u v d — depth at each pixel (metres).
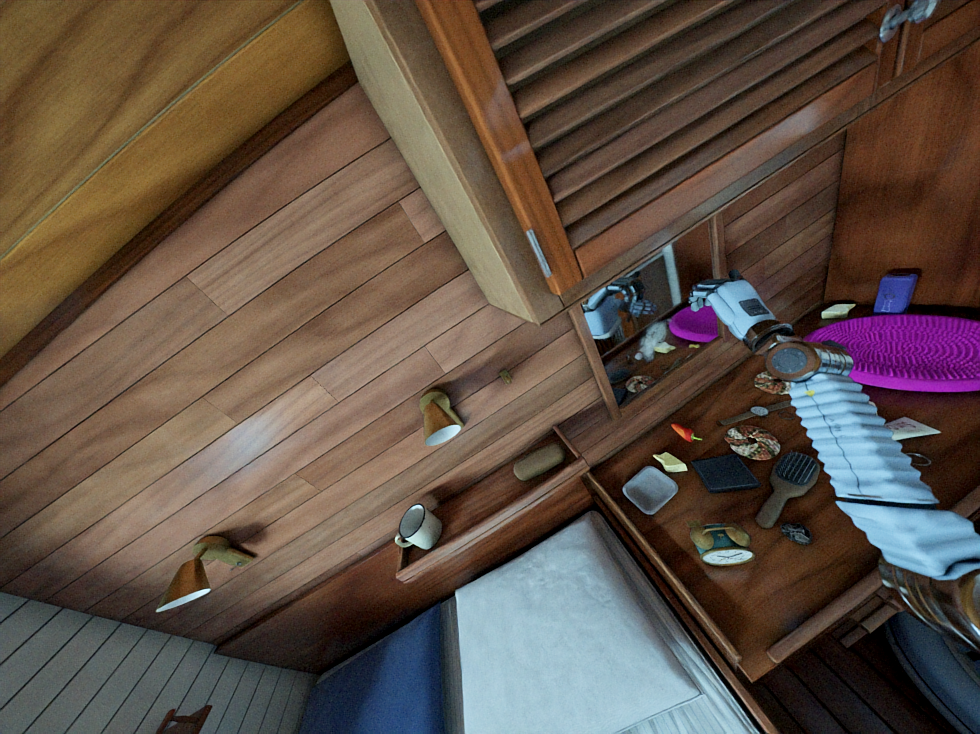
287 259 0.398
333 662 0.838
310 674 0.831
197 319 0.393
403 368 0.520
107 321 0.361
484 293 0.491
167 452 0.456
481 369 0.567
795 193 0.615
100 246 0.308
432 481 0.653
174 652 0.615
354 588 0.710
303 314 0.435
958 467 0.404
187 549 0.544
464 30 0.158
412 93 0.193
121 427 0.419
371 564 0.688
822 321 0.768
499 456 0.680
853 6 0.224
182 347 0.402
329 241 0.404
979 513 0.539
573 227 0.240
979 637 0.174
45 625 0.488
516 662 0.538
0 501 0.408
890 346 0.586
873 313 0.675
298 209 0.377
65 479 0.424
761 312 0.389
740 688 0.415
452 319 0.509
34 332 0.336
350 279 0.434
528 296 0.265
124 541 0.498
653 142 0.219
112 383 0.392
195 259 0.365
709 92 0.221
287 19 0.240
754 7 0.201
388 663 0.669
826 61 0.232
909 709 0.571
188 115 0.255
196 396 0.435
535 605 0.606
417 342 0.508
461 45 0.161
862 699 0.614
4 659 0.434
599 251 0.245
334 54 0.303
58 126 0.195
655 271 0.577
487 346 0.550
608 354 0.632
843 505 0.265
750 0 0.203
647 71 0.199
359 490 0.605
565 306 0.281
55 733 0.435
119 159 0.245
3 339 0.316
